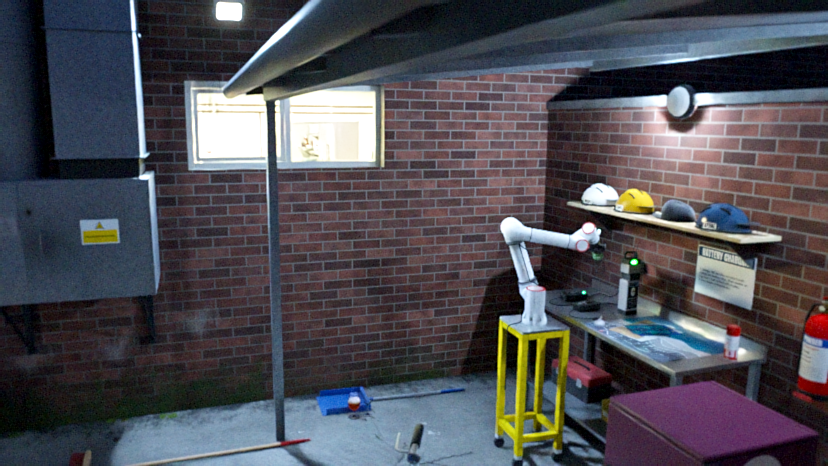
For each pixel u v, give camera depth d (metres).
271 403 4.648
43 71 3.861
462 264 5.047
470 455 3.944
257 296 4.549
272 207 3.818
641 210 3.779
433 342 5.084
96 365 4.266
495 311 5.223
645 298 4.066
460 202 4.946
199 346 4.474
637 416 2.079
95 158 3.523
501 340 3.896
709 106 3.479
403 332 4.981
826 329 2.724
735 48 3.229
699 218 3.295
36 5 3.528
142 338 4.335
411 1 0.669
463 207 4.962
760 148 3.175
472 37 0.970
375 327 4.894
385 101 4.608
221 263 4.424
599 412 3.978
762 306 3.211
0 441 4.026
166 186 4.216
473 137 4.886
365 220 4.717
